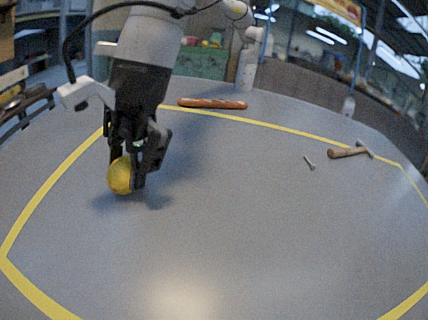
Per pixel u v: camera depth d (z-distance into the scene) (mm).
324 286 166
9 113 347
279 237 230
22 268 102
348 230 244
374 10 2922
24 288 83
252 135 459
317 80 1494
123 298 135
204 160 346
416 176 498
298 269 189
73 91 115
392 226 248
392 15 2367
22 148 272
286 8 4816
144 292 147
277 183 323
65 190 226
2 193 164
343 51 5405
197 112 526
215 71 1576
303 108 794
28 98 467
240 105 586
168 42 151
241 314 142
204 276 176
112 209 224
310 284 171
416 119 3981
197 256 196
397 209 295
